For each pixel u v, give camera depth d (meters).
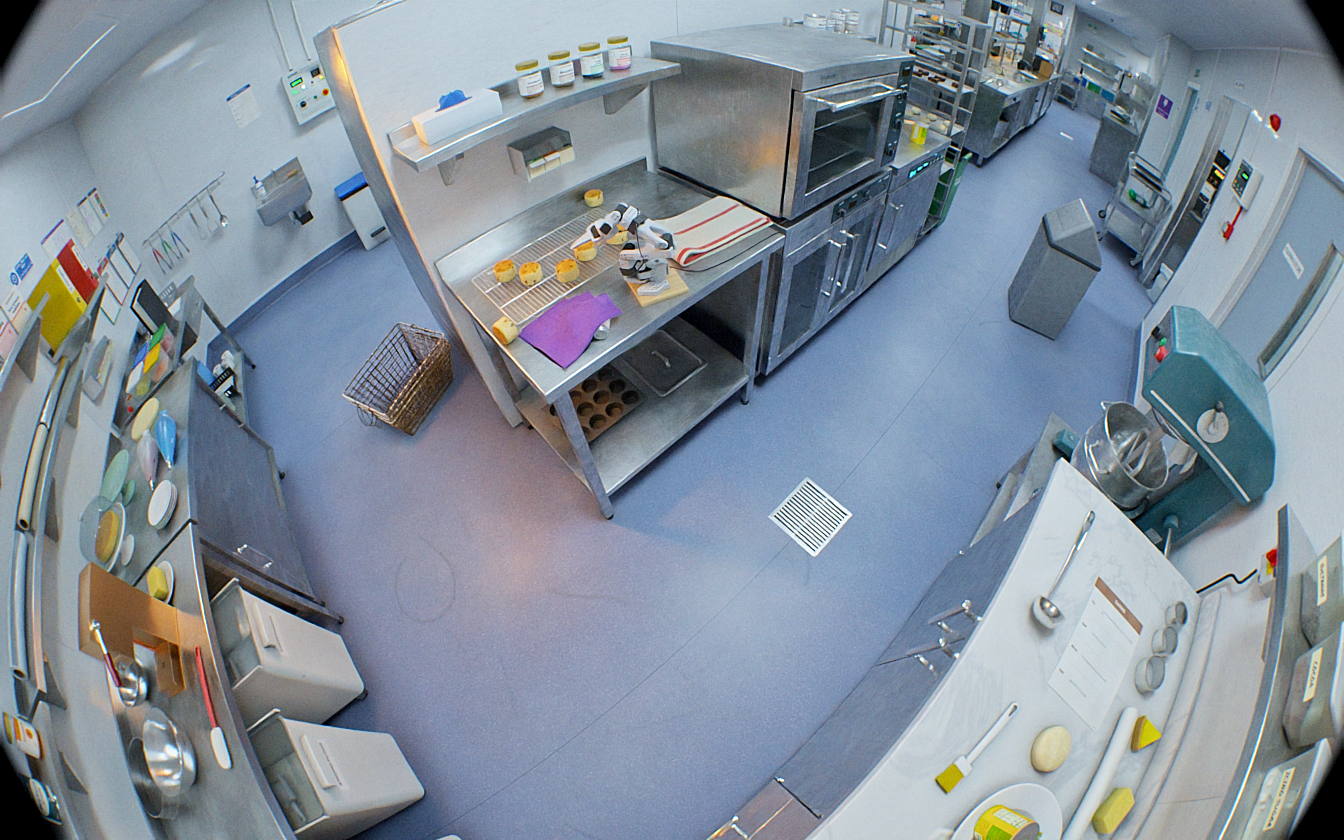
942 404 2.074
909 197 2.053
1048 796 0.441
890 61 1.203
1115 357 2.209
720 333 2.103
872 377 2.189
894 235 2.208
